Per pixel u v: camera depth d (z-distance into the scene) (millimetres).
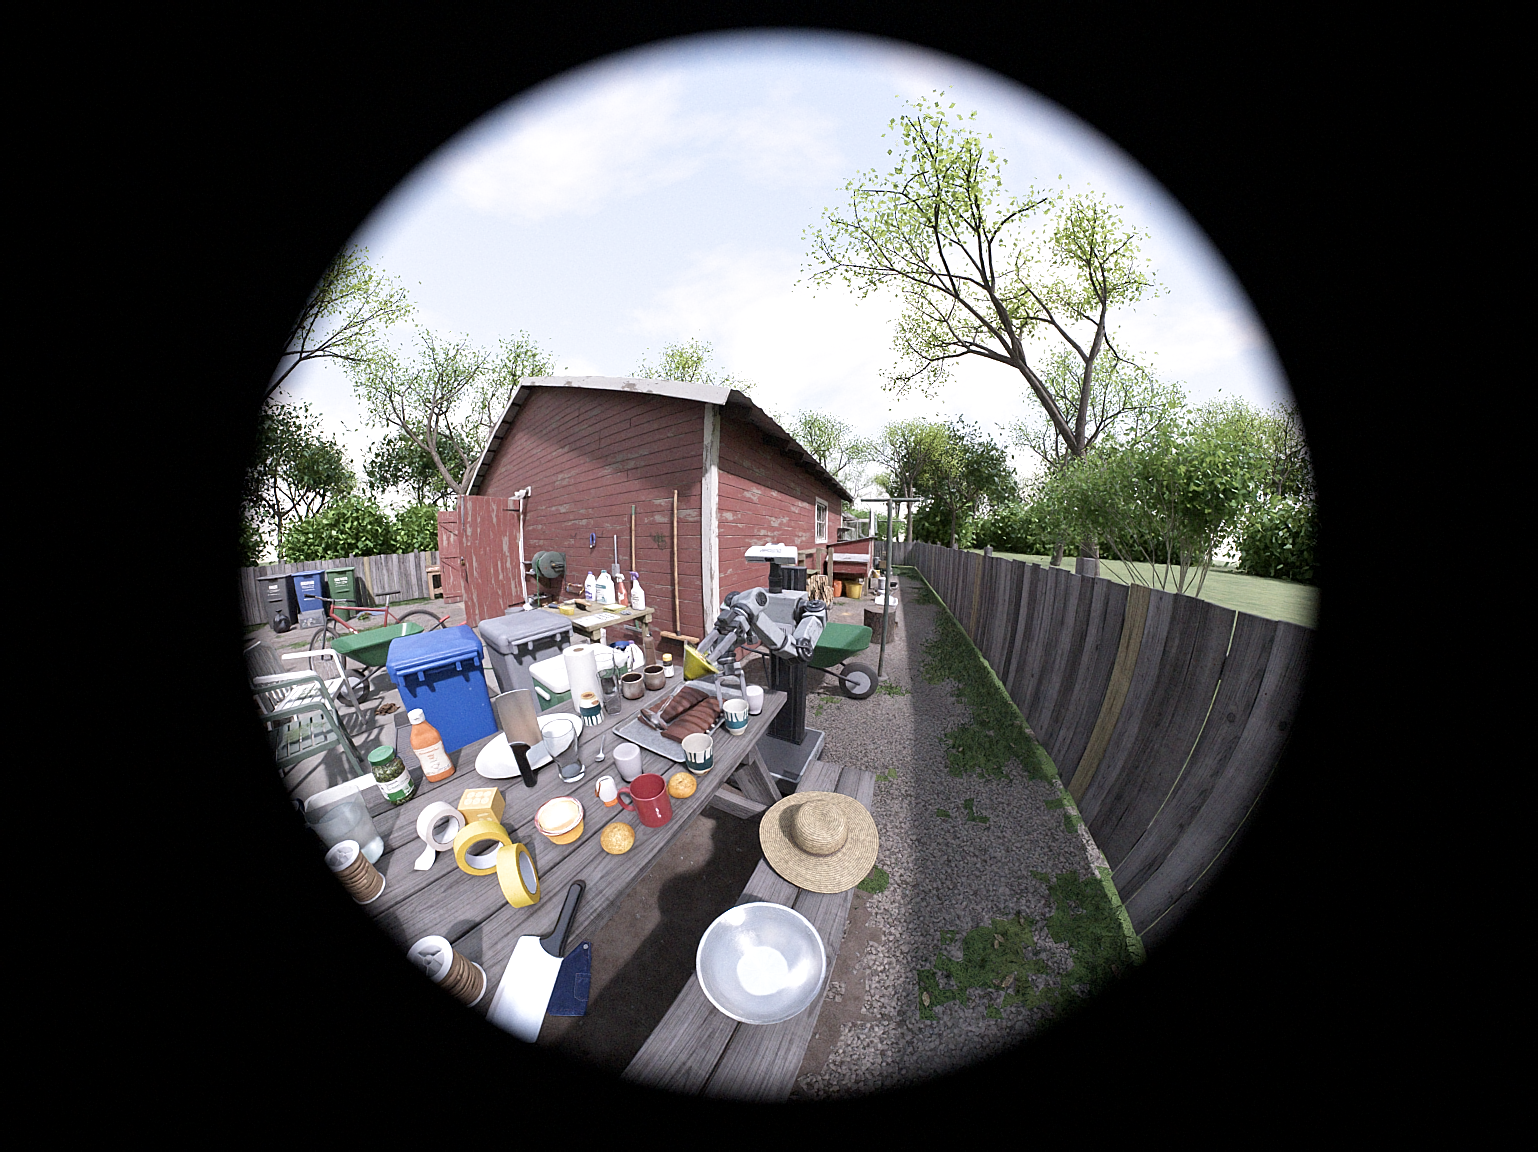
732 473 2764
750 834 1034
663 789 482
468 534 3143
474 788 402
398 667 619
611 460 2959
